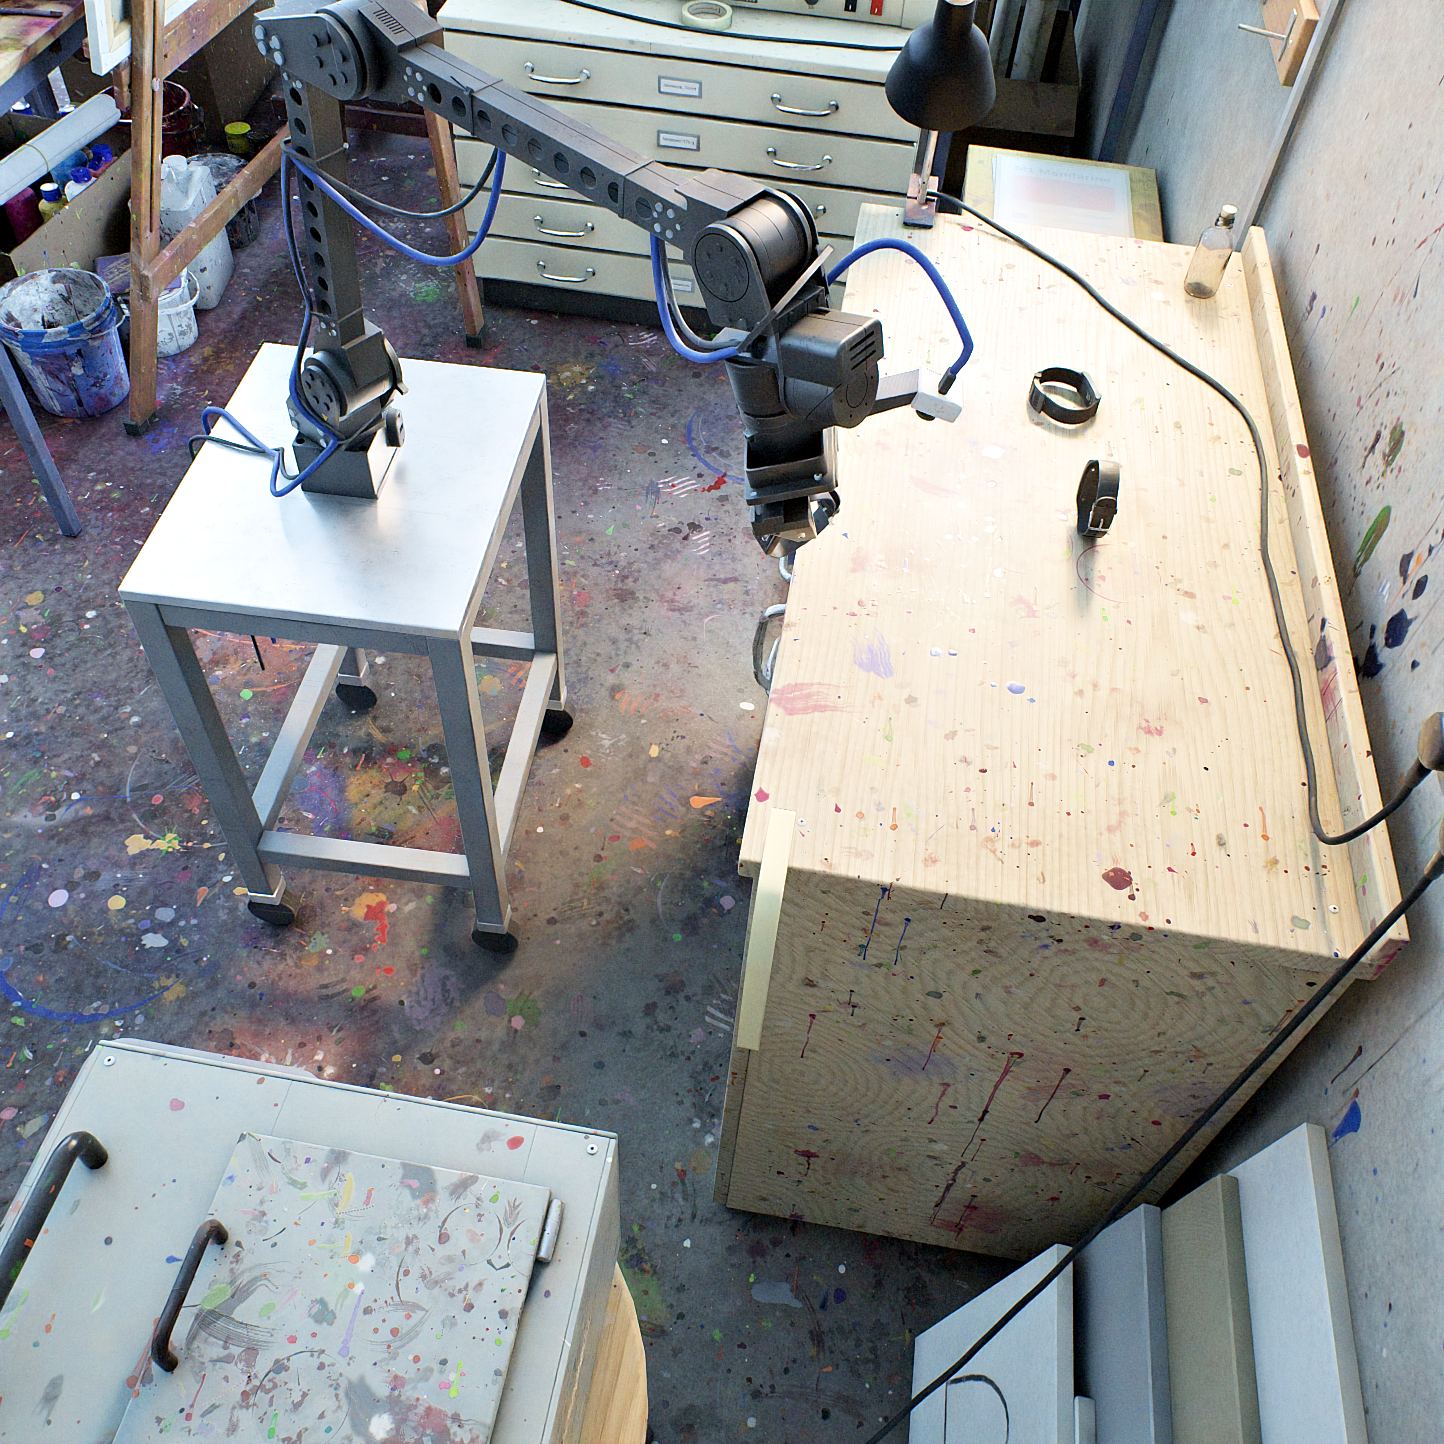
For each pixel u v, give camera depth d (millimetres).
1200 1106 1163
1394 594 1077
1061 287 1483
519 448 1542
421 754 2109
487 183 2666
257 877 1784
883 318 1423
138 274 2352
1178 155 2169
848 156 2501
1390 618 1078
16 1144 1671
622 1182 1681
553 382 2765
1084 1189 1343
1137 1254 1179
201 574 1380
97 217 2739
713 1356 1553
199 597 1358
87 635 2237
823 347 882
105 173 2738
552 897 1950
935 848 974
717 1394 1526
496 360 2805
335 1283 642
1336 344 1301
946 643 1111
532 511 1770
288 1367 616
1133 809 1007
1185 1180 1353
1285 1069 1145
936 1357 1488
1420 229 1141
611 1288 839
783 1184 1468
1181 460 1290
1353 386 1239
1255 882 969
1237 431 1326
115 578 2327
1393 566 1088
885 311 1432
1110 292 1481
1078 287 1485
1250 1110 1209
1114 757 1040
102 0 1971
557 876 1974
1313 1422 936
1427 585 1020
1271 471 1286
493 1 2469
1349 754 1016
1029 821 995
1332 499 1247
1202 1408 1045
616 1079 1770
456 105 1018
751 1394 1528
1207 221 1903
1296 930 944
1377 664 1089
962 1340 1427
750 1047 1092
